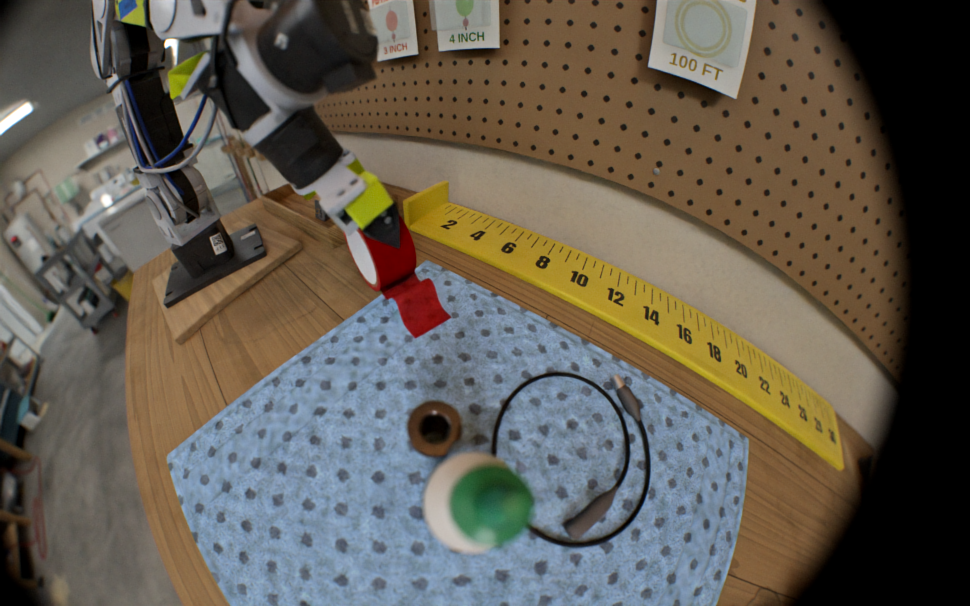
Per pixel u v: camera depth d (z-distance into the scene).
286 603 0.078
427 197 0.380
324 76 0.103
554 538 0.106
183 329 0.241
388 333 0.240
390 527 0.123
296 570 0.097
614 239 0.283
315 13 0.068
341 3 0.078
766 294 0.138
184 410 0.180
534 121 0.253
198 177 0.247
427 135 0.372
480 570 0.099
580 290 0.257
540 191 0.325
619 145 0.201
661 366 0.185
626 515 0.103
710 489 0.088
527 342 0.222
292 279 0.315
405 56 0.301
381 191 0.149
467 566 0.102
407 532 0.121
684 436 0.129
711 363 0.162
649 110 0.158
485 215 0.390
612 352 0.207
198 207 0.267
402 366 0.214
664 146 0.166
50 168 1.250
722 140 0.116
